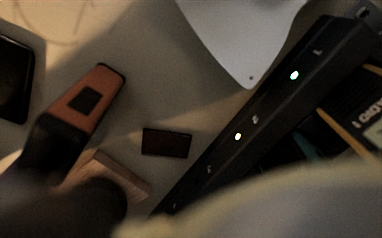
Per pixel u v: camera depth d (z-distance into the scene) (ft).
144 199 1.133
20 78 0.738
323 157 0.600
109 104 0.612
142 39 0.709
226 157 0.766
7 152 0.951
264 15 0.639
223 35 0.668
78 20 0.674
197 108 0.850
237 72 0.656
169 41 0.714
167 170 1.024
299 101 0.626
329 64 0.569
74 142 0.445
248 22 0.658
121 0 0.648
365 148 0.478
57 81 0.780
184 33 0.702
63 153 0.458
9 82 0.739
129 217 1.215
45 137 0.430
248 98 0.831
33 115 0.853
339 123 0.563
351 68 0.576
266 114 0.678
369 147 0.472
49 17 0.668
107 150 0.954
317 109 0.654
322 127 0.677
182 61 0.751
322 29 0.638
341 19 0.581
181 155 0.949
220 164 0.779
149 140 0.903
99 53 0.730
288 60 0.710
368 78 0.550
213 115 0.868
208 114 0.865
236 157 0.736
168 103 0.836
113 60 0.744
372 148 0.466
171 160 0.991
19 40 0.702
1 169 1.005
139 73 0.770
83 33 0.695
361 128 0.507
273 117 0.655
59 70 0.758
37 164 0.373
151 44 0.718
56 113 0.450
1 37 0.676
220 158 0.799
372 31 0.528
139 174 1.035
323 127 0.677
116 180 0.962
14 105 0.783
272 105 0.672
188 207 0.874
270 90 0.721
